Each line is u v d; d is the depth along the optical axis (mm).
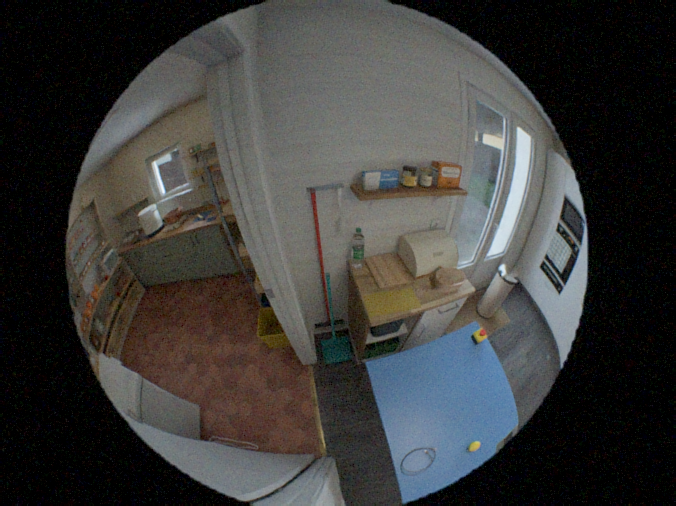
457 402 553
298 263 1232
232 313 2041
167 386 1180
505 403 408
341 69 575
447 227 1229
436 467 290
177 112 1445
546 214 1141
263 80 562
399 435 505
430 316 1049
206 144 1882
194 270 2361
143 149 1546
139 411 373
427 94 660
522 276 1729
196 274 2410
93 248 1239
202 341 1715
